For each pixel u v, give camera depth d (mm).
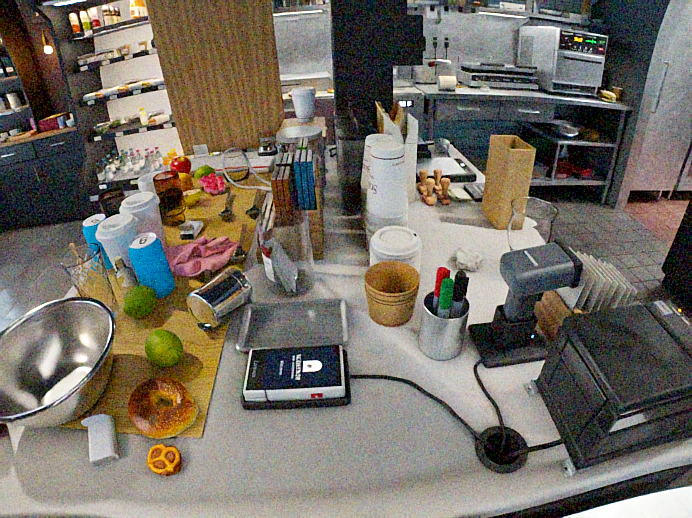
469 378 509
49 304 519
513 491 361
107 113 2778
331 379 481
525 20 2523
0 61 2343
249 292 641
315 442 438
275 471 404
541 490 355
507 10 2403
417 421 457
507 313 512
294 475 400
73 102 2282
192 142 1430
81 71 2241
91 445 396
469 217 917
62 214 2976
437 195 1033
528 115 2444
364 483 389
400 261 656
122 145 2972
